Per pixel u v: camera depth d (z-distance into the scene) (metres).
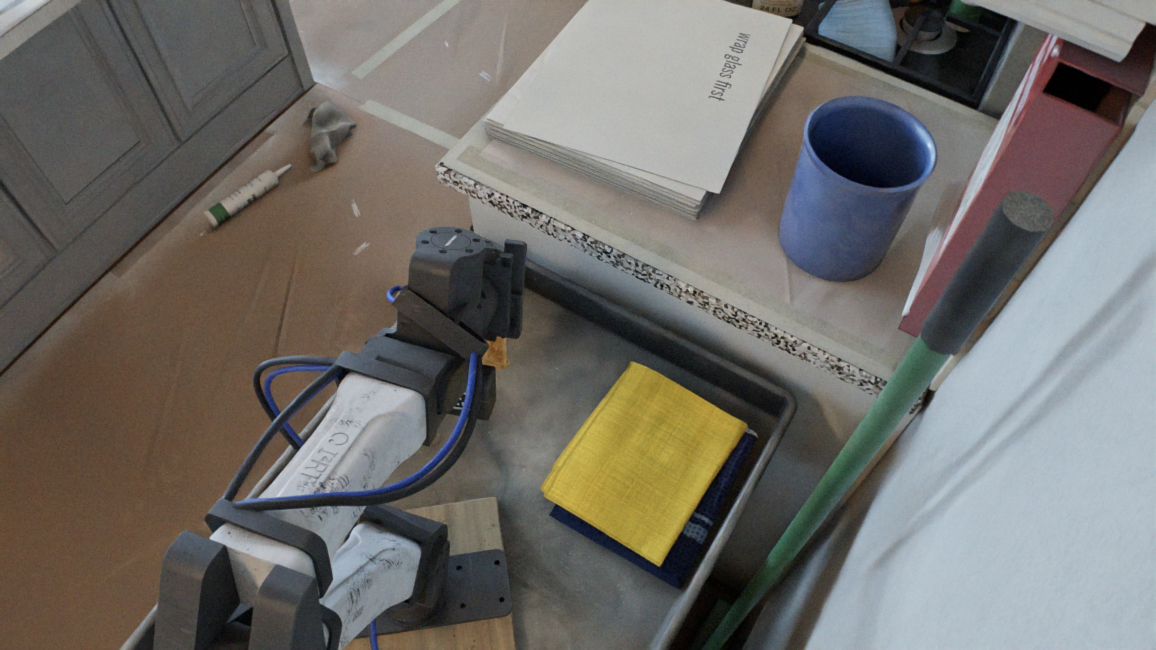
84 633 1.578
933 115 1.059
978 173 0.714
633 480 0.895
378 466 0.568
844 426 0.982
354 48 2.518
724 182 0.991
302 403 0.569
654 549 0.860
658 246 0.938
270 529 0.476
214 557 0.456
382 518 0.702
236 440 1.809
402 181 2.217
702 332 1.000
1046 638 0.277
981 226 0.636
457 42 2.530
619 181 0.974
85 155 1.854
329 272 2.056
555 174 0.998
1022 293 0.638
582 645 0.827
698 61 1.064
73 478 1.757
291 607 0.440
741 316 0.896
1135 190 0.445
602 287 1.048
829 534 1.127
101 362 1.917
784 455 1.116
